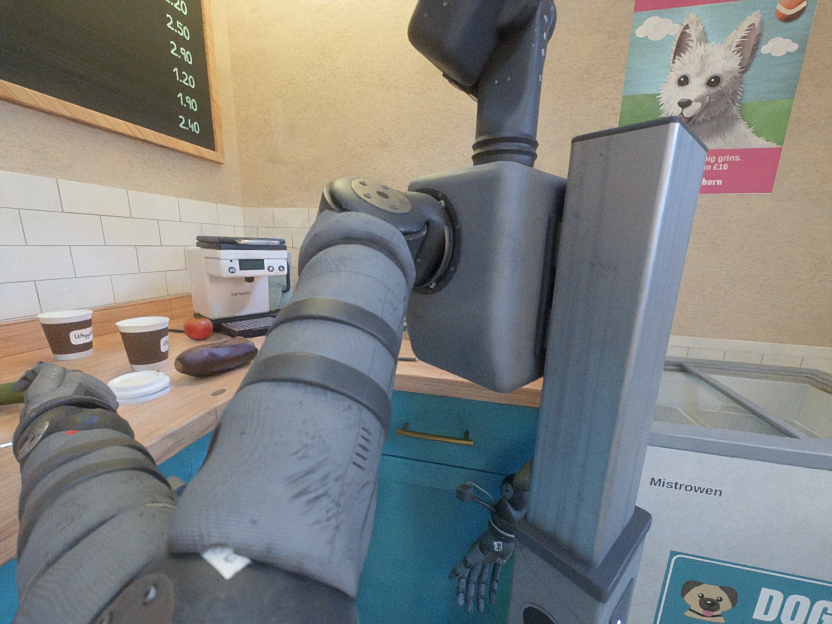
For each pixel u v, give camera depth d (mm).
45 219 740
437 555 787
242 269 841
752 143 926
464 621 811
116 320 888
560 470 330
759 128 916
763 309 1003
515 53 352
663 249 265
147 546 125
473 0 306
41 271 740
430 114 1092
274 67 1170
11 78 668
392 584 836
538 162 1052
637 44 936
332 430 131
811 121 890
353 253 212
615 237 268
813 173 912
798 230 945
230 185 1244
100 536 130
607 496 300
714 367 961
